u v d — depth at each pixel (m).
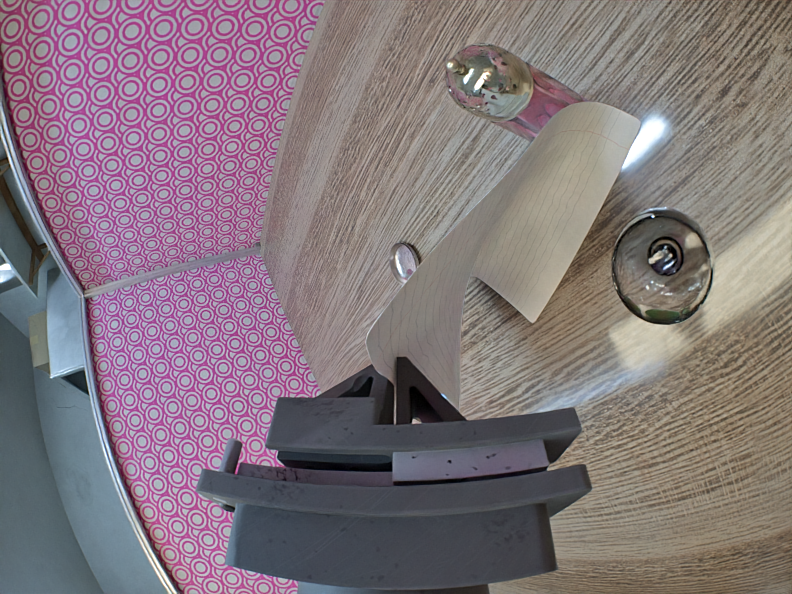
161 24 0.277
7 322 0.987
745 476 0.133
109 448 0.487
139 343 0.665
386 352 0.113
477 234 0.141
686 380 0.186
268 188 0.787
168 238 0.707
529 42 0.209
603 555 0.265
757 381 0.131
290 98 0.577
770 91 0.072
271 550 0.056
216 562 0.490
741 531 0.123
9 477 0.571
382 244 0.461
